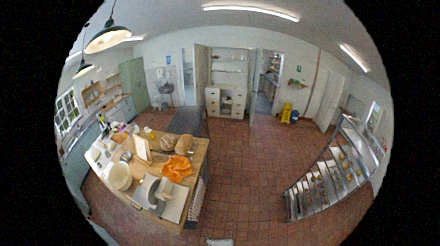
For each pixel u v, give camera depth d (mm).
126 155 810
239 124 2933
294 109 3132
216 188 1490
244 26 2032
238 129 2753
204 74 2928
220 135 2546
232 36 2243
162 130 2584
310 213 664
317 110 2949
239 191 1452
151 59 2724
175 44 2452
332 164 752
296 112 2893
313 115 3106
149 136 1045
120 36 310
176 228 401
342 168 463
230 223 1012
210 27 2135
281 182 1526
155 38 2296
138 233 537
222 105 3393
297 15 752
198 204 807
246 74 2605
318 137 2473
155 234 657
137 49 2468
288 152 2097
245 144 2324
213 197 1358
